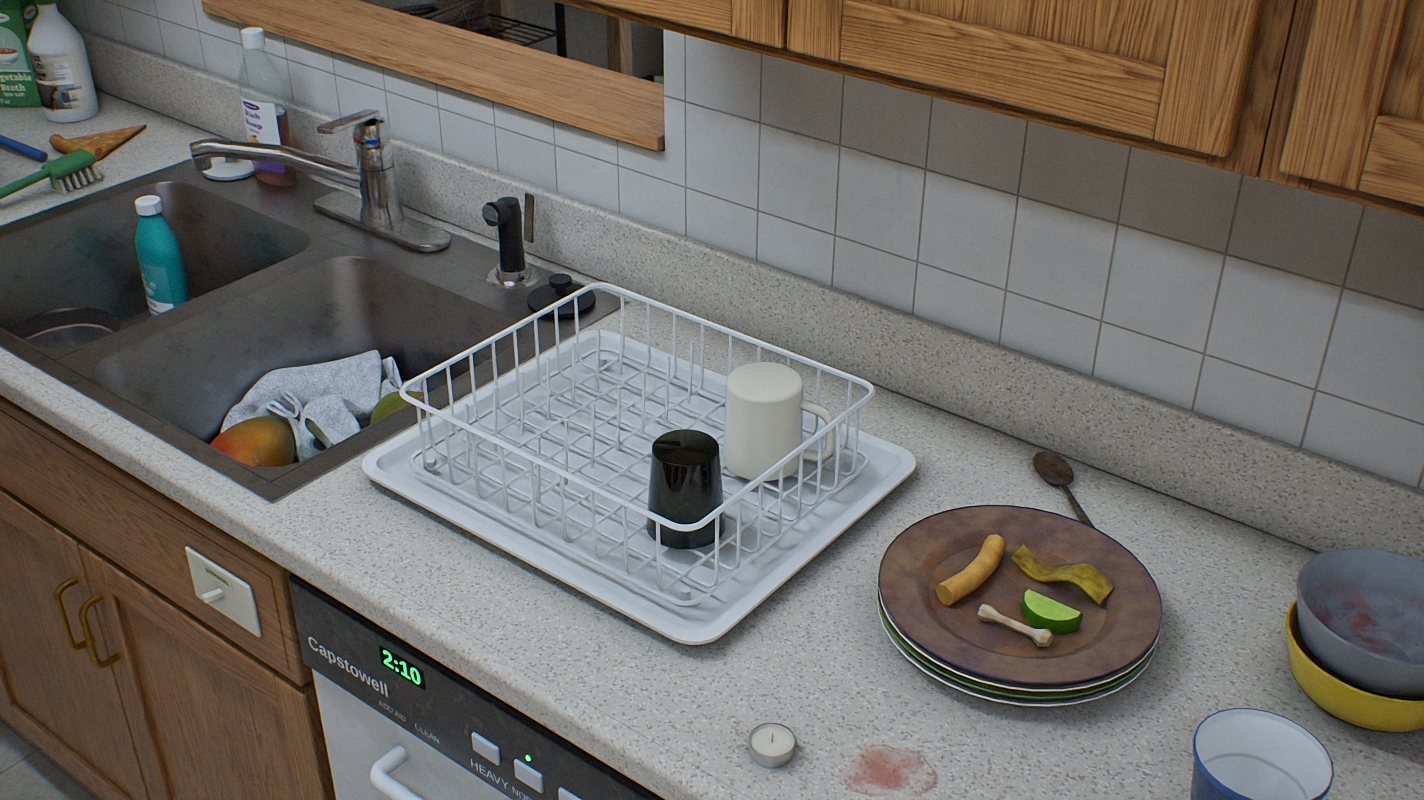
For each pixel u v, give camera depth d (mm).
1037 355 1535
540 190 1902
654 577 1373
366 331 2001
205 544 1565
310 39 2068
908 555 1339
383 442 1573
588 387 1640
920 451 1563
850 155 1577
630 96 1850
